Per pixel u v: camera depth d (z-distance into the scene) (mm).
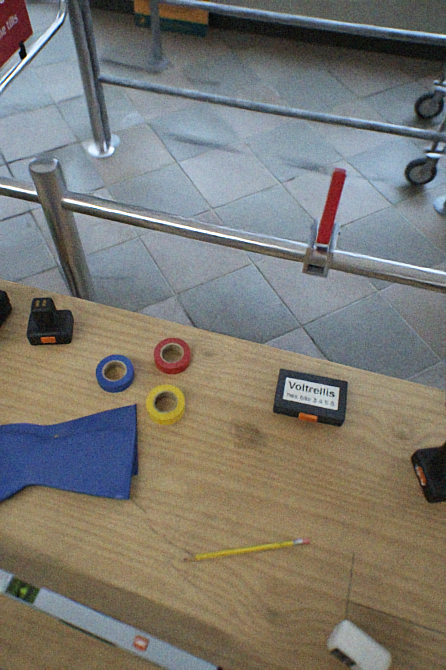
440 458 751
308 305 1957
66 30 3053
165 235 2160
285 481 812
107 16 3142
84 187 2320
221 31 3049
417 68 2829
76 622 660
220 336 961
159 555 753
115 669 680
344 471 821
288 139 2505
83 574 741
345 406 857
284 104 2659
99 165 2403
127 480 796
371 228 2178
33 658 687
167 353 941
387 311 1941
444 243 2129
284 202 2267
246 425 863
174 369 904
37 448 827
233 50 2939
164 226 871
